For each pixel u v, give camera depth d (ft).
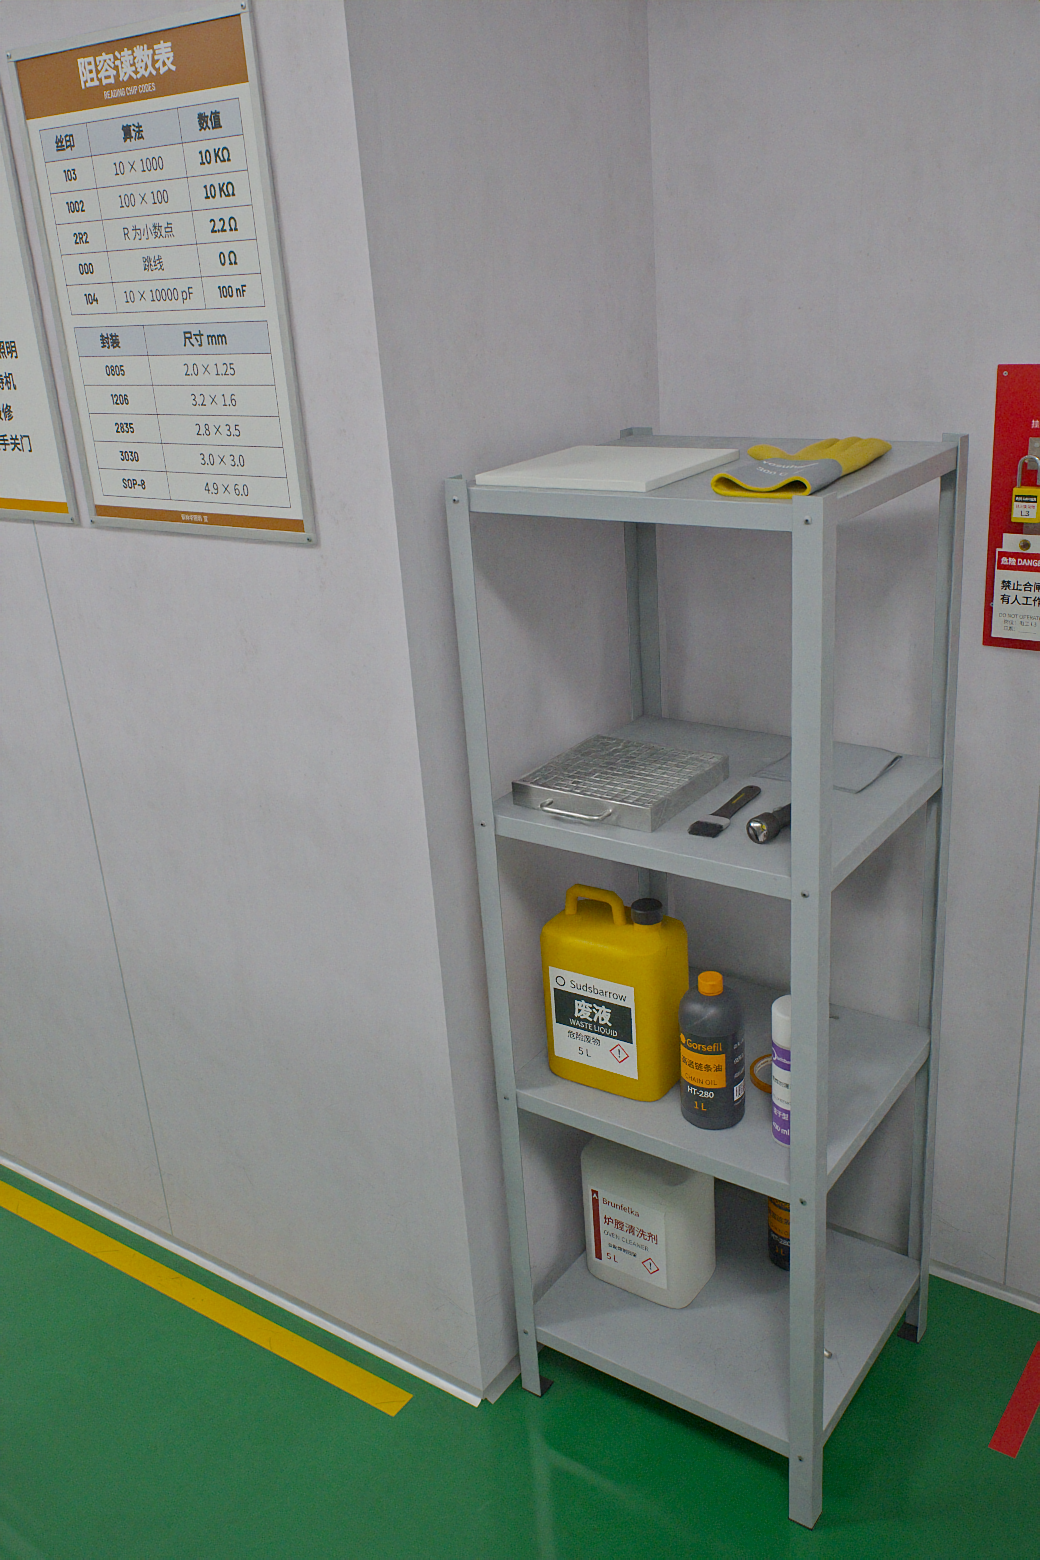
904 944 7.387
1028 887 6.874
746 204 6.542
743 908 7.914
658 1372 6.792
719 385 6.927
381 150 5.228
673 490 5.209
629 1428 7.062
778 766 6.360
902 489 5.337
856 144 6.166
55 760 7.606
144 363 6.140
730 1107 6.181
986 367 6.165
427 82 5.373
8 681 7.612
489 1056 6.823
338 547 5.858
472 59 5.564
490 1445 7.020
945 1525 6.420
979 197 5.949
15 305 6.508
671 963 6.308
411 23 5.251
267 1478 6.922
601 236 6.493
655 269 6.917
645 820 5.791
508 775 6.572
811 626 4.900
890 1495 6.590
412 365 5.561
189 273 5.804
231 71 5.327
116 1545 6.617
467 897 6.456
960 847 7.013
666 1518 6.554
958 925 7.166
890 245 6.227
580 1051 6.531
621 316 6.738
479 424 5.971
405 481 5.638
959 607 6.069
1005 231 5.935
